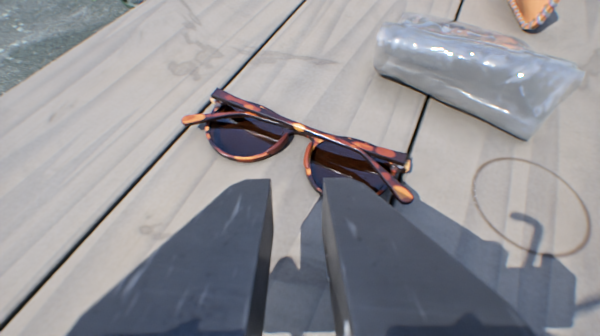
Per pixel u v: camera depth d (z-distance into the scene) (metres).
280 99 0.210
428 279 0.062
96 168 0.176
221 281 0.062
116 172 0.175
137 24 0.260
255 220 0.082
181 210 0.162
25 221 0.157
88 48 0.241
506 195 0.168
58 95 0.210
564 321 0.133
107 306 0.057
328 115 0.202
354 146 0.162
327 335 0.129
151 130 0.193
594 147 0.188
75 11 1.618
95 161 0.179
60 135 0.190
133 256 0.148
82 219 0.158
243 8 0.276
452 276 0.063
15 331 0.129
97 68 0.227
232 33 0.254
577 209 0.163
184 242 0.074
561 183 0.173
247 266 0.066
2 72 1.334
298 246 0.151
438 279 0.062
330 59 0.235
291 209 0.163
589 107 0.207
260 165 0.179
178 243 0.073
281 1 0.283
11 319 0.135
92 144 0.186
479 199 0.166
